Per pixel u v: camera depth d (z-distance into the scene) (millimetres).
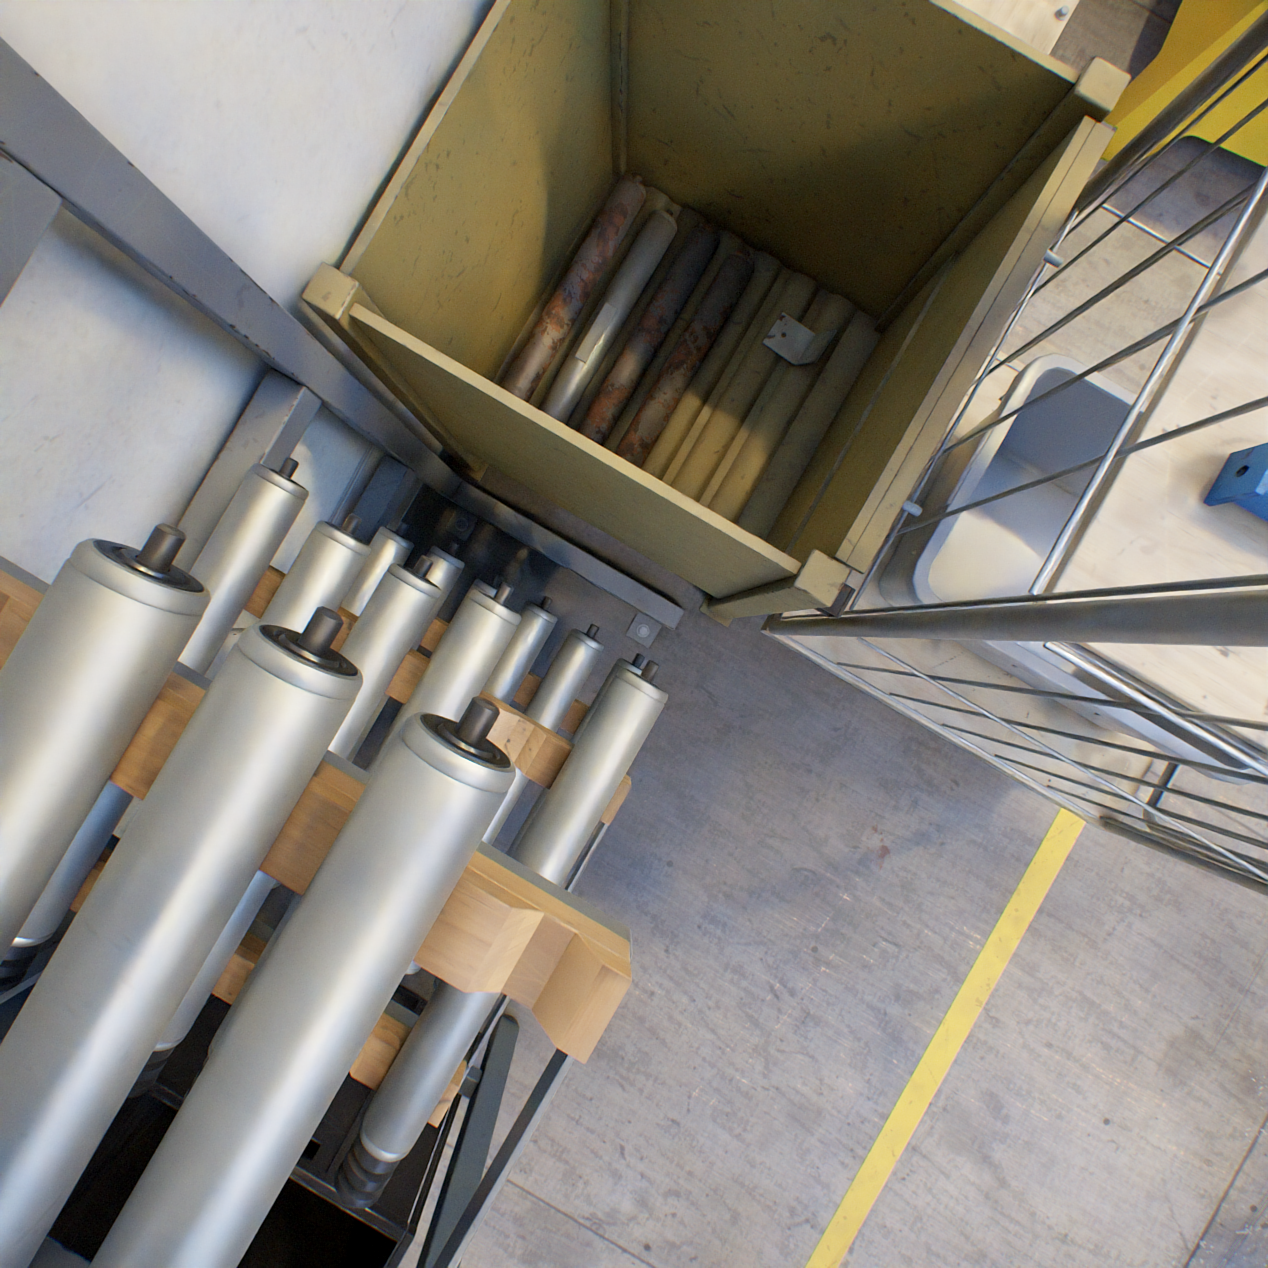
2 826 254
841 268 1059
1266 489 406
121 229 404
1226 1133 1224
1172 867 1233
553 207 978
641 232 1090
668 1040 1228
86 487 549
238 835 257
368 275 664
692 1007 1229
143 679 268
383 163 670
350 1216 1055
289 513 590
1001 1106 1225
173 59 437
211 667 872
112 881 252
